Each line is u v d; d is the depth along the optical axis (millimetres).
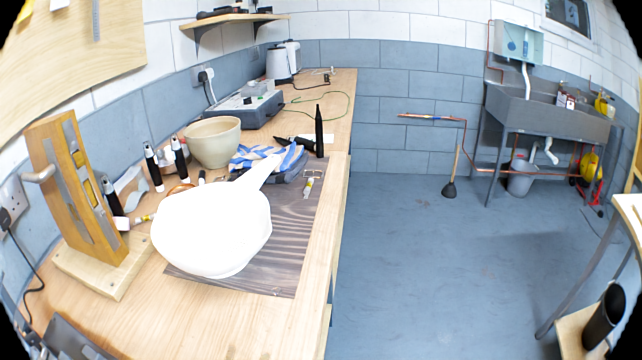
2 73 184
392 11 1792
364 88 2129
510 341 983
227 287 402
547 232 1598
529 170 2021
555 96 1725
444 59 1903
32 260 355
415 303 1314
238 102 1035
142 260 431
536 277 1286
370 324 1235
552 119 1489
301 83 1605
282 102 1129
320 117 707
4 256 237
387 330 1194
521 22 1582
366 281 1478
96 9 458
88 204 335
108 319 316
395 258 1610
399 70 2013
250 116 947
